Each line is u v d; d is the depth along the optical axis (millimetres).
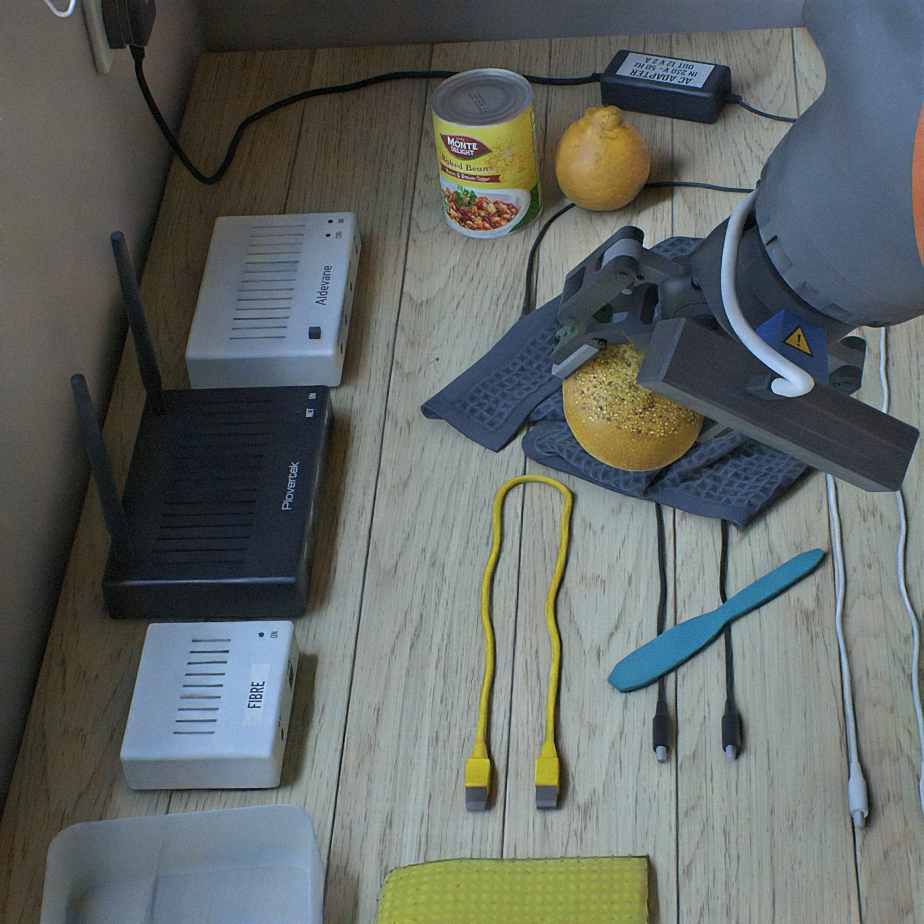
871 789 1348
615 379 1146
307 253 1709
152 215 1832
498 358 1638
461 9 2012
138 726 1385
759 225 1017
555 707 1414
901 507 1510
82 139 1633
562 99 1893
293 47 2047
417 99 1910
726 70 1850
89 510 1579
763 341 990
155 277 1763
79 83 1629
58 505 1549
